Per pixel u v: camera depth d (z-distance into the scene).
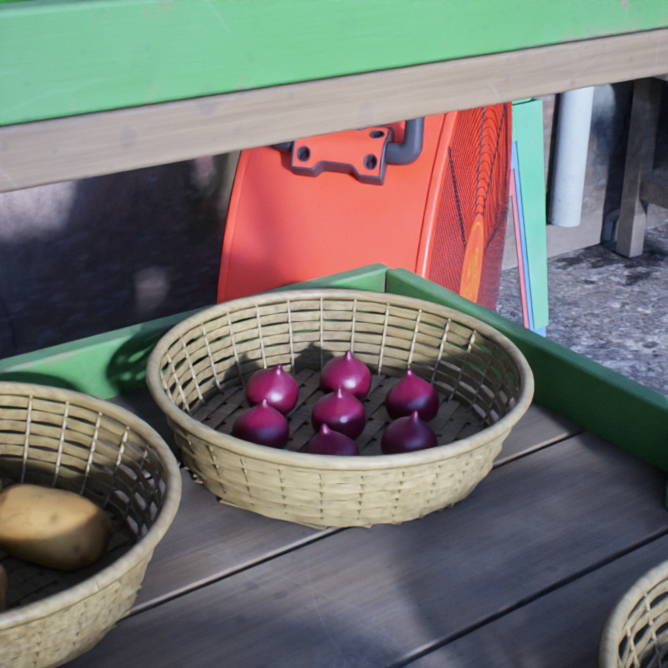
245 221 1.493
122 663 0.706
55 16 0.339
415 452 0.805
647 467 0.922
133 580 0.726
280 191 1.492
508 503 0.871
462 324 1.000
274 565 0.795
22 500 0.764
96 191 2.208
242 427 0.890
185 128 0.374
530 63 0.454
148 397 0.986
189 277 2.380
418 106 0.427
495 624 0.751
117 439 0.837
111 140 0.360
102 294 2.274
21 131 0.342
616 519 0.858
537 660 0.723
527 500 0.875
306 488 0.815
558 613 0.763
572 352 0.986
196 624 0.739
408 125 1.444
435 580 0.788
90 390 0.970
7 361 0.932
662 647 0.700
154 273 2.329
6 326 2.175
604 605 0.772
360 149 1.462
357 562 0.801
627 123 3.035
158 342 0.932
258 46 0.381
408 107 0.425
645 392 0.930
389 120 0.421
